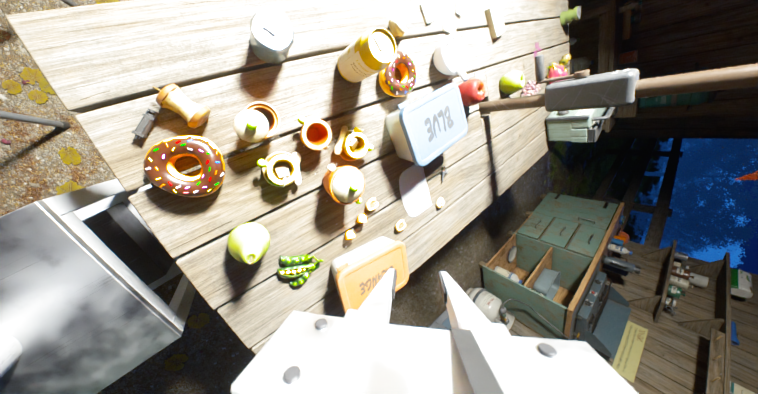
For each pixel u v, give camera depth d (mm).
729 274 1567
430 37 520
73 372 366
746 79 275
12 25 204
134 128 273
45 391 348
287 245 410
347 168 377
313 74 389
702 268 1825
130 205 648
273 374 70
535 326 1911
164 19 271
